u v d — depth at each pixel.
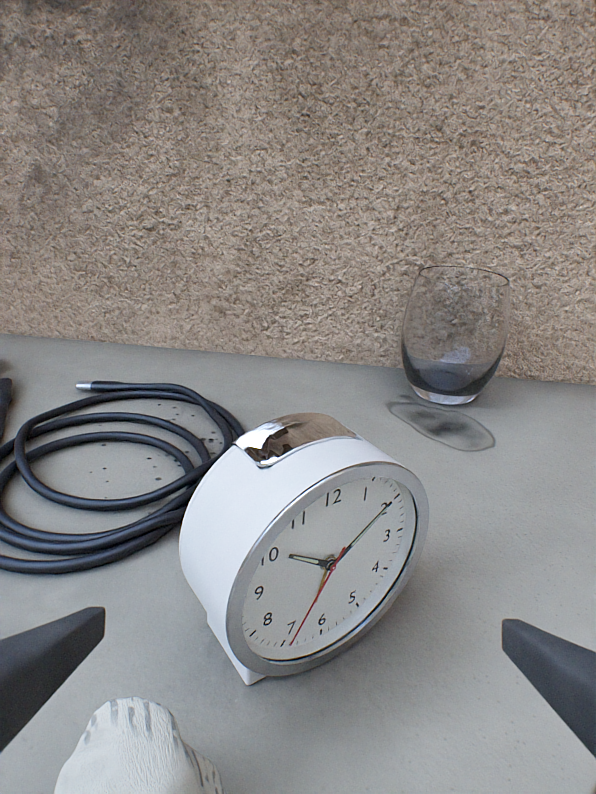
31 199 0.531
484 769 0.202
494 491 0.363
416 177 0.480
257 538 0.186
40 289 0.570
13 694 0.078
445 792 0.194
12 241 0.551
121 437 0.395
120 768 0.150
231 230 0.520
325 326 0.549
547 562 0.304
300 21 0.442
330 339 0.554
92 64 0.474
